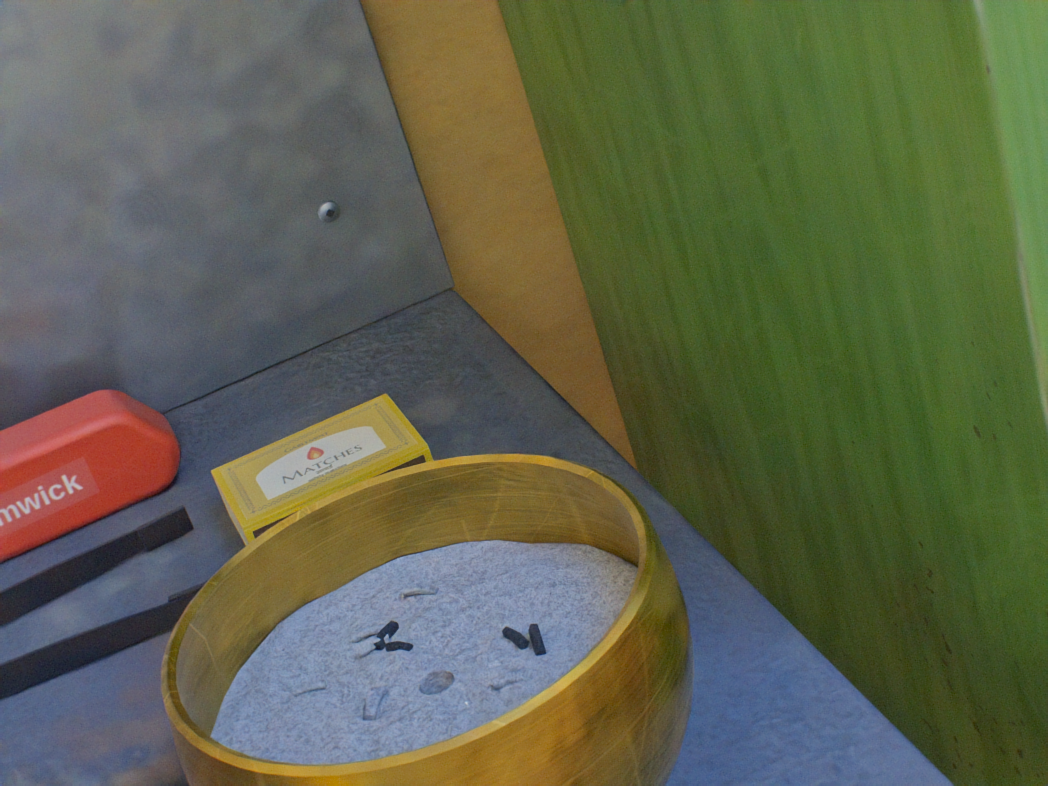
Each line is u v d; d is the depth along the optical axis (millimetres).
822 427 487
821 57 397
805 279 456
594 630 383
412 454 514
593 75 540
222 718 393
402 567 421
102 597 525
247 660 407
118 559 533
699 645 434
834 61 392
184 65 570
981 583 434
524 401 550
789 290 469
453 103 609
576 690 337
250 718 389
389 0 590
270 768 339
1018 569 412
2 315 579
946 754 502
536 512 411
